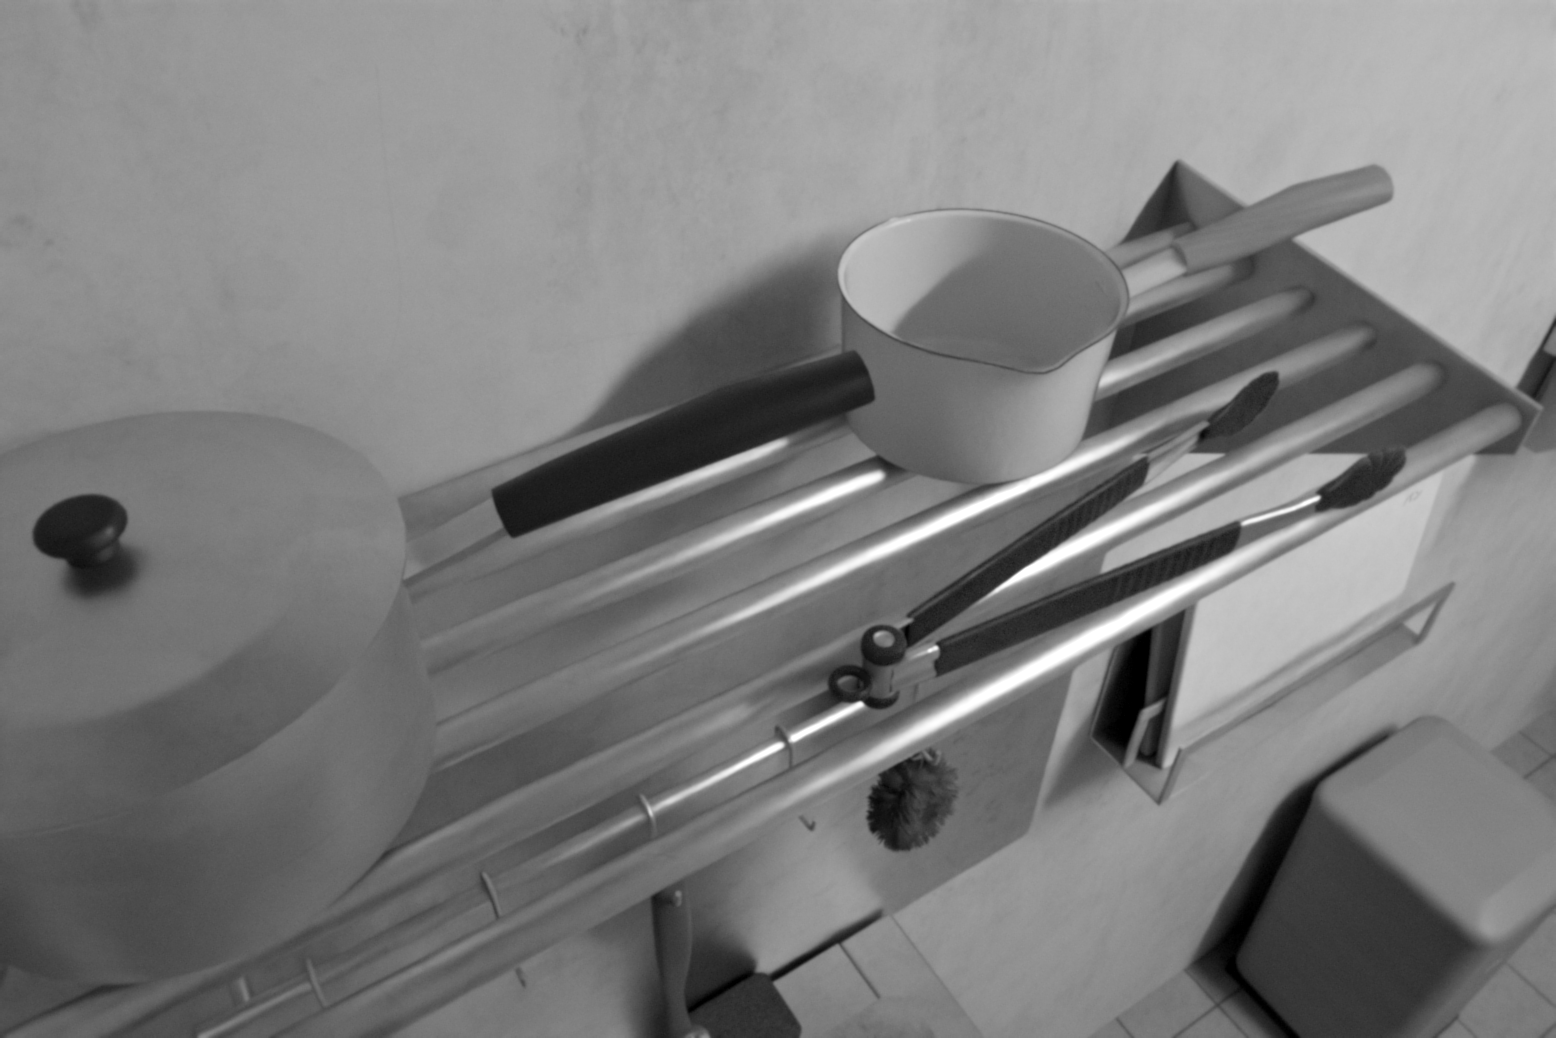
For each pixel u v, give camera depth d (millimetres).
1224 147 720
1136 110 657
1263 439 555
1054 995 1595
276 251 442
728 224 549
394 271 473
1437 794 1574
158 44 383
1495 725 2141
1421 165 859
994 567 457
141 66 384
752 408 374
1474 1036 1844
